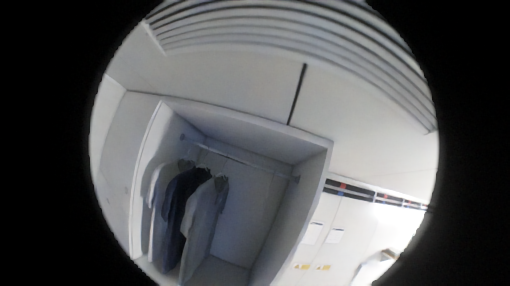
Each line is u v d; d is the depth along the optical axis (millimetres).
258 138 539
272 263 376
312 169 458
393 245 625
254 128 433
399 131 169
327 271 672
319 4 63
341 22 72
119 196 342
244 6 85
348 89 165
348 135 302
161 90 408
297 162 766
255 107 354
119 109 480
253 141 624
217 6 82
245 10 88
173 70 251
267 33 116
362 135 267
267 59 174
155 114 446
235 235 811
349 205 827
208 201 517
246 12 90
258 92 278
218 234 813
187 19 99
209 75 255
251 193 887
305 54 131
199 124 673
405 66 64
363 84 127
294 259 744
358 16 54
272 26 103
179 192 479
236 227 828
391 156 276
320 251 745
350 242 735
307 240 781
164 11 74
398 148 219
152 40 125
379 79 107
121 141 415
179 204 485
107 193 344
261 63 187
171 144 621
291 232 382
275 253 419
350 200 837
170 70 252
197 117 538
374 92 126
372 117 190
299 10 78
